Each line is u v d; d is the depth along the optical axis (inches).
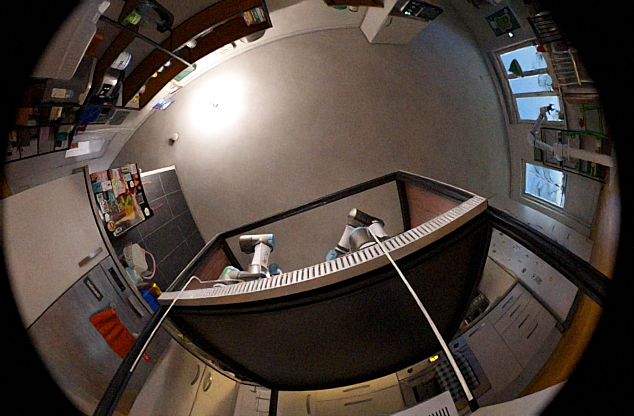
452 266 15.25
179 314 15.55
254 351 19.79
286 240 85.13
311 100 66.09
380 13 31.96
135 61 19.85
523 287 20.70
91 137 28.43
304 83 63.43
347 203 79.99
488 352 14.70
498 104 56.25
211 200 78.60
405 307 16.77
